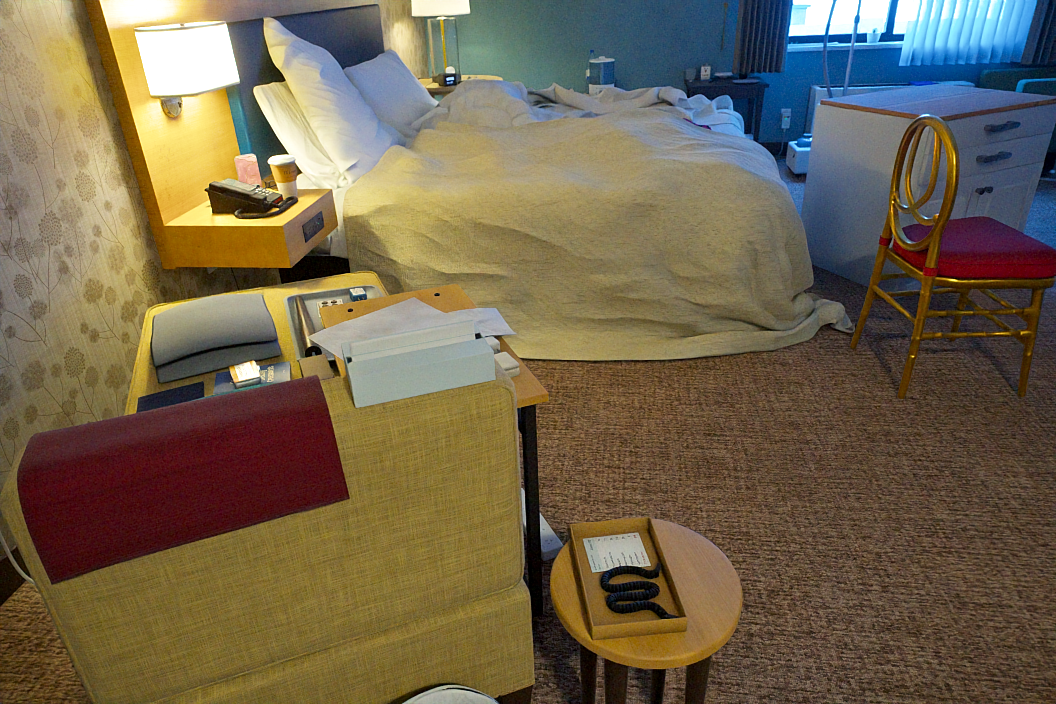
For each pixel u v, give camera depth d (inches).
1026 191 129.74
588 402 100.53
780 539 75.10
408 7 204.33
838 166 131.92
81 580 39.05
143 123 88.47
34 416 75.32
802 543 74.47
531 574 64.52
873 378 103.28
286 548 43.13
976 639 63.31
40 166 75.43
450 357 42.41
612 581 47.65
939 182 119.10
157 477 37.86
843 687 59.59
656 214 104.27
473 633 51.39
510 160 120.63
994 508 78.12
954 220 100.74
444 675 52.14
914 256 94.84
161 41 83.17
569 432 94.13
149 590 40.75
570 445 91.52
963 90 134.01
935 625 64.77
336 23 141.88
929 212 121.06
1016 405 95.70
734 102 220.64
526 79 224.91
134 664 42.38
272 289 91.74
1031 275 89.79
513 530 49.27
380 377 41.17
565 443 91.95
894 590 68.50
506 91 149.52
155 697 44.26
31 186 74.33
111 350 86.50
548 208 106.33
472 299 113.54
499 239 108.98
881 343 112.60
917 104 123.38
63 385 79.15
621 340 115.05
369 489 43.39
